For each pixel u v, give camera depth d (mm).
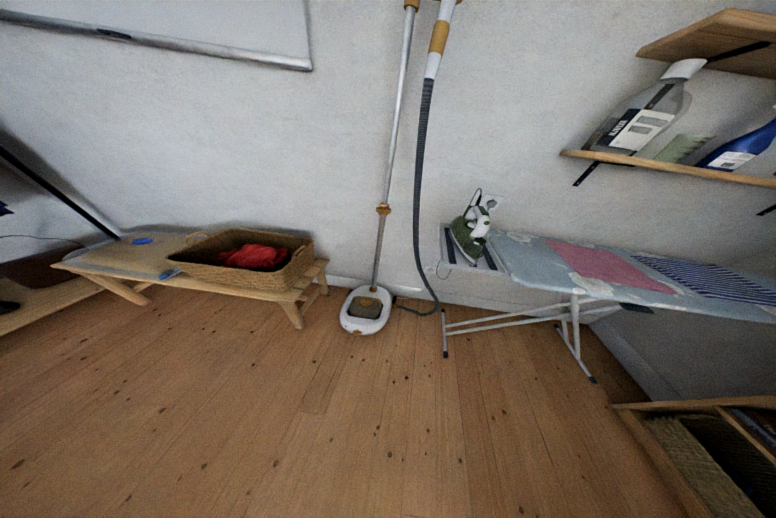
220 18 465
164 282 775
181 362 843
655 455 764
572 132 577
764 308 515
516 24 439
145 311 1020
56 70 603
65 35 539
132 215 1075
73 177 918
